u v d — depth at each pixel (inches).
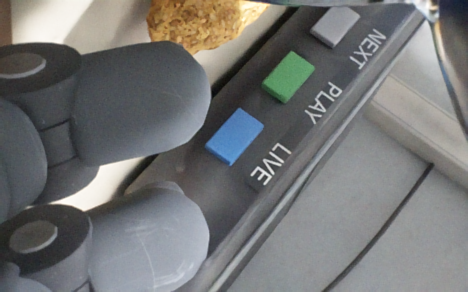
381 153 27.65
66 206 6.03
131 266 5.77
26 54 5.60
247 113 13.98
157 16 8.82
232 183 13.34
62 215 5.95
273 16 15.15
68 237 5.72
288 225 25.41
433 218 26.80
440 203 27.17
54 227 5.81
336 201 26.26
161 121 5.57
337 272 24.98
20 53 5.62
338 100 14.75
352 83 15.03
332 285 24.12
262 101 14.32
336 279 24.27
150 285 5.88
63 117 5.37
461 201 27.41
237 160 13.58
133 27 9.23
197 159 13.41
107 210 5.93
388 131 27.95
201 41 8.95
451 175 27.60
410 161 27.76
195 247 5.96
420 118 27.74
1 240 5.82
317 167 20.65
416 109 27.90
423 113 27.88
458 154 27.34
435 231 26.57
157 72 5.54
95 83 5.45
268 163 13.67
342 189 26.55
